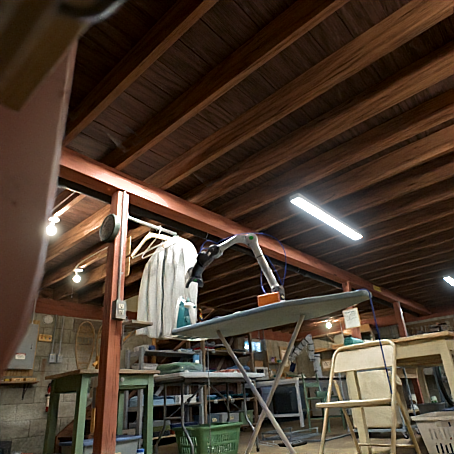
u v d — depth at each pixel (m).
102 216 3.493
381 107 2.279
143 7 1.798
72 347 5.599
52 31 0.366
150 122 2.492
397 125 2.612
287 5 1.840
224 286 5.574
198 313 7.610
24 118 0.524
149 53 1.829
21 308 0.441
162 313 2.760
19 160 0.498
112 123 2.512
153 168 3.015
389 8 1.887
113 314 2.294
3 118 0.500
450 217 4.108
